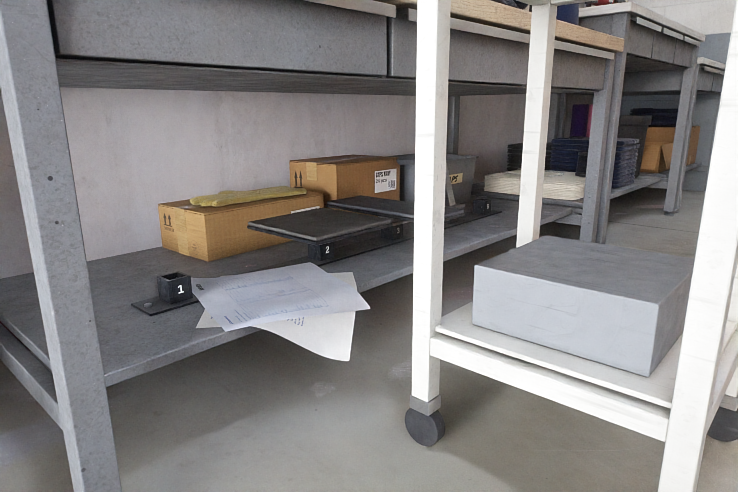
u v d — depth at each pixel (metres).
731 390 0.856
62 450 0.879
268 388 1.070
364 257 1.290
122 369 0.741
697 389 0.570
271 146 1.725
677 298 0.715
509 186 2.237
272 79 0.930
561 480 0.798
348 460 0.848
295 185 1.678
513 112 2.900
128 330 0.870
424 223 0.779
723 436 0.882
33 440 0.905
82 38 0.571
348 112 1.960
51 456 0.863
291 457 0.856
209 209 1.283
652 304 0.641
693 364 0.568
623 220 2.647
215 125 1.561
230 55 0.706
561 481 0.796
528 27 1.237
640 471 0.817
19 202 1.220
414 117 2.258
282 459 0.852
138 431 0.929
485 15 1.093
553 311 0.732
